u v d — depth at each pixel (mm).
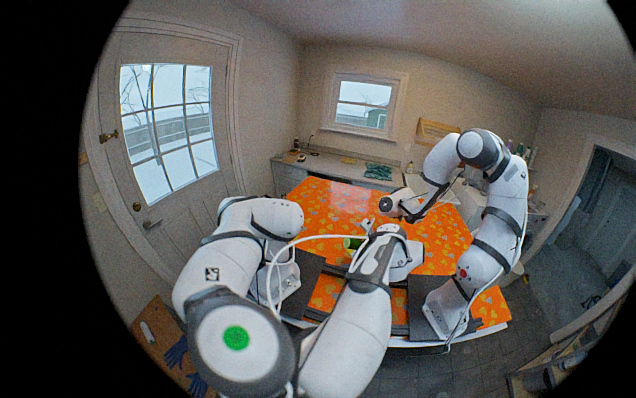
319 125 1872
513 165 239
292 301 347
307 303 357
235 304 64
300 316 306
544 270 993
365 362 78
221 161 865
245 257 161
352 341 102
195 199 632
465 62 1206
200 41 366
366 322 134
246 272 146
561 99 701
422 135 1388
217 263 111
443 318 300
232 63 695
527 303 673
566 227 1281
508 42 568
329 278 508
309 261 524
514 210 225
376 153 1902
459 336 272
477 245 265
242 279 131
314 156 1781
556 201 907
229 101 805
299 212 335
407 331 303
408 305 399
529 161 1405
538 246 991
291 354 51
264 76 1089
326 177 2153
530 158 1390
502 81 1224
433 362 453
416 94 1558
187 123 509
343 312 151
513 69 860
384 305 168
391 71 1486
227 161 929
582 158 575
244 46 728
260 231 270
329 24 978
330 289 461
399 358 524
